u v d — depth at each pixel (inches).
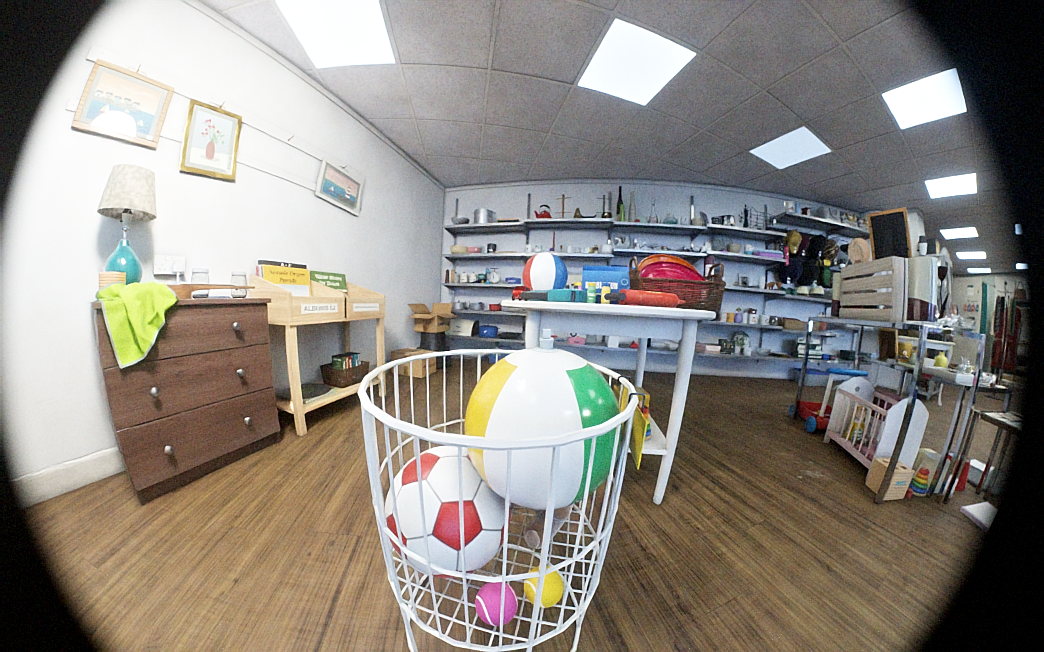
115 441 19.42
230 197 38.77
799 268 82.60
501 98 64.66
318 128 55.68
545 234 120.46
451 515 12.33
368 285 84.66
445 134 82.69
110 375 15.35
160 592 9.37
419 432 8.56
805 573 16.18
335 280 68.19
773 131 55.28
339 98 58.54
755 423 56.88
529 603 19.94
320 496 31.13
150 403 20.42
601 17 36.18
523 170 109.43
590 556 25.48
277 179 48.43
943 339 39.63
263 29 29.35
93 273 16.62
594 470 10.88
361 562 22.43
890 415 23.98
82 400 14.87
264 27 28.99
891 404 31.11
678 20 32.47
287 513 26.48
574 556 9.91
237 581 15.22
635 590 20.49
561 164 101.80
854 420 36.01
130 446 16.85
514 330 128.61
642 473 41.24
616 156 91.25
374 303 66.39
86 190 12.80
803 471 34.19
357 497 32.50
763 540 22.93
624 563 24.08
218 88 28.75
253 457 35.72
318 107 53.66
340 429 51.13
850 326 77.01
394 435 51.50
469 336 120.84
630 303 27.19
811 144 53.05
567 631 16.94
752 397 76.66
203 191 33.06
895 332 33.40
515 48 46.75
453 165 105.66
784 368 98.22
